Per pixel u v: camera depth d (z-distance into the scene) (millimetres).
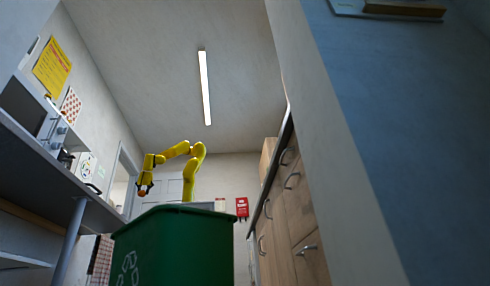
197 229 700
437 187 463
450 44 764
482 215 442
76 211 1369
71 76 2005
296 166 1042
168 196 3418
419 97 604
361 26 759
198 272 648
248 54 2520
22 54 914
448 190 463
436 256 390
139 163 3636
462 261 391
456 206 445
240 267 3180
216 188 3738
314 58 691
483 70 705
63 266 1225
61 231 1793
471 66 709
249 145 3998
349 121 530
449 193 459
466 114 590
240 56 2530
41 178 1192
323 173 653
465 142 538
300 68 809
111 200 4281
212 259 694
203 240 699
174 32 2231
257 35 2351
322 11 781
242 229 3448
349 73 623
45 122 1151
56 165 1130
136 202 3334
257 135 3781
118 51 2328
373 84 610
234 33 2306
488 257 400
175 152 2022
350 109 551
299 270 1042
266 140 3126
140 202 3338
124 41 2250
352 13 773
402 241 397
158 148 3774
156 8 2038
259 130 3675
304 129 788
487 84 669
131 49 2325
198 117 3266
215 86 2838
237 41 2381
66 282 1866
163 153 2043
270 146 3081
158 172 3768
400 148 505
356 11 784
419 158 497
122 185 4518
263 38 2385
